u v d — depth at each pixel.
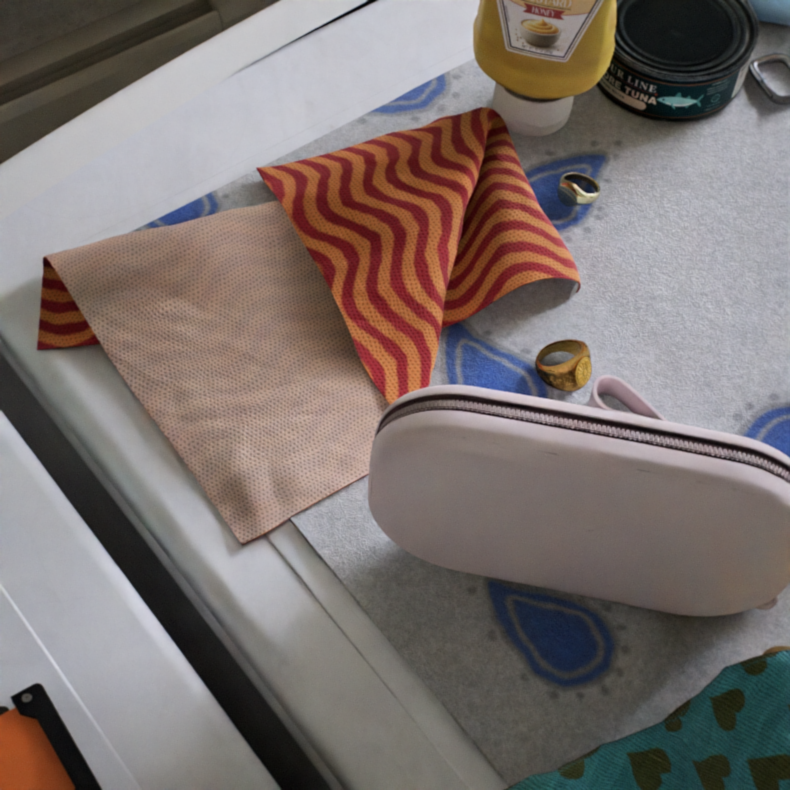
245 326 0.717
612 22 0.753
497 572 0.635
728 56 0.797
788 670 0.552
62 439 0.731
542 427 0.566
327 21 0.852
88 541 0.663
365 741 0.608
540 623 0.635
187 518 0.663
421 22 0.856
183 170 0.782
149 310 0.717
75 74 1.960
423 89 0.817
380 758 0.604
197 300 0.721
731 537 0.579
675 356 0.721
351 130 0.798
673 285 0.745
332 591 0.644
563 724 0.611
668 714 0.616
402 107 0.809
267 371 0.704
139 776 0.602
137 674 0.627
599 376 0.712
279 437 0.683
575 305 0.736
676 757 0.577
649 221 0.770
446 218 0.733
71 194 0.769
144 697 0.621
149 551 0.695
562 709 0.615
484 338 0.722
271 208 0.750
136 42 2.007
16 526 0.664
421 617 0.635
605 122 0.809
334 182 0.760
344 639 0.633
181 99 0.811
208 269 0.725
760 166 0.796
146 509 0.670
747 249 0.762
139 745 0.609
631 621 0.639
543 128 0.796
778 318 0.737
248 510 0.663
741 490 0.559
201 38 2.043
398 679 0.623
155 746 0.609
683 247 0.761
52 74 2.011
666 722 0.581
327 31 0.848
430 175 0.753
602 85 0.815
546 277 0.716
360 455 0.679
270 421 0.688
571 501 0.581
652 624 0.638
